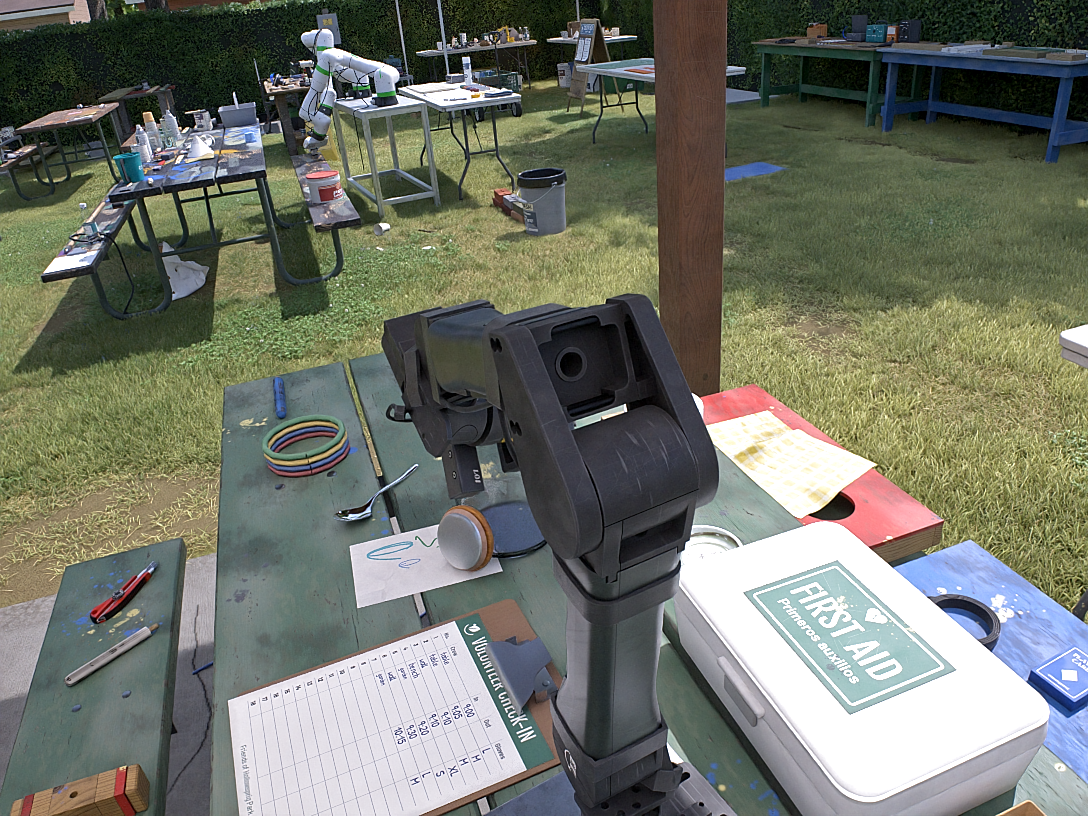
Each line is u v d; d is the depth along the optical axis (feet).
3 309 14.981
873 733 1.943
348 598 3.040
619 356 1.396
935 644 2.178
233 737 2.467
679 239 6.940
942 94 23.498
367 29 40.260
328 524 3.492
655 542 1.360
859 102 26.986
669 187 6.881
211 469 8.847
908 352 9.918
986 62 18.864
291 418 4.440
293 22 39.046
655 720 1.703
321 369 5.011
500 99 18.340
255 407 4.607
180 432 9.542
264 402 4.656
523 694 2.484
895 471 7.608
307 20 39.246
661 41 6.391
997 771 1.951
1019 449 7.764
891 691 2.050
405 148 27.064
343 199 14.329
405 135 29.666
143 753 3.674
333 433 4.180
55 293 15.799
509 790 2.239
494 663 2.639
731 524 3.243
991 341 9.921
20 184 28.820
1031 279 11.645
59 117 26.003
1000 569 4.030
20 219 22.976
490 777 2.268
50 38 35.841
